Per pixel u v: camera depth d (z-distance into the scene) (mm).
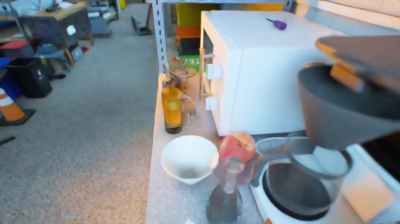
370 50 239
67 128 1928
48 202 1329
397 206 302
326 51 257
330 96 317
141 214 1281
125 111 2177
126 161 1623
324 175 290
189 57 1459
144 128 1958
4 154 1649
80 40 4146
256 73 444
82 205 1318
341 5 593
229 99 482
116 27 5083
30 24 2628
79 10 3304
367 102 290
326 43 260
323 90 316
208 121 640
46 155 1652
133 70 3031
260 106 508
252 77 449
